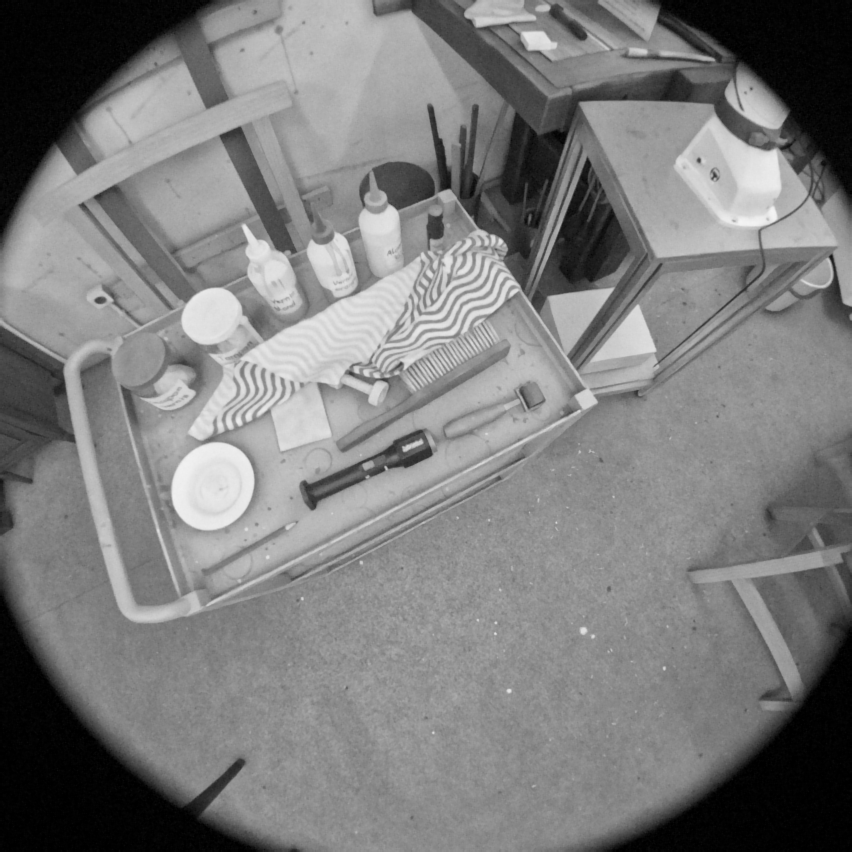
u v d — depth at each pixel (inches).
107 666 45.92
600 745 43.93
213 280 58.06
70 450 54.62
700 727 44.07
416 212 27.69
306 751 43.80
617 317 31.86
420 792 42.50
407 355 22.96
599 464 54.28
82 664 45.75
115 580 18.32
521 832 40.79
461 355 23.85
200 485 22.29
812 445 54.96
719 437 55.38
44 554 50.00
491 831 40.92
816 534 43.74
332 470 22.77
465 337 24.22
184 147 34.80
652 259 24.54
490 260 23.76
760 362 58.97
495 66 30.62
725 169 23.62
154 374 20.29
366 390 23.14
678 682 45.92
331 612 48.74
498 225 66.15
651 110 28.54
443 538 51.43
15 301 42.07
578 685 46.14
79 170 32.27
